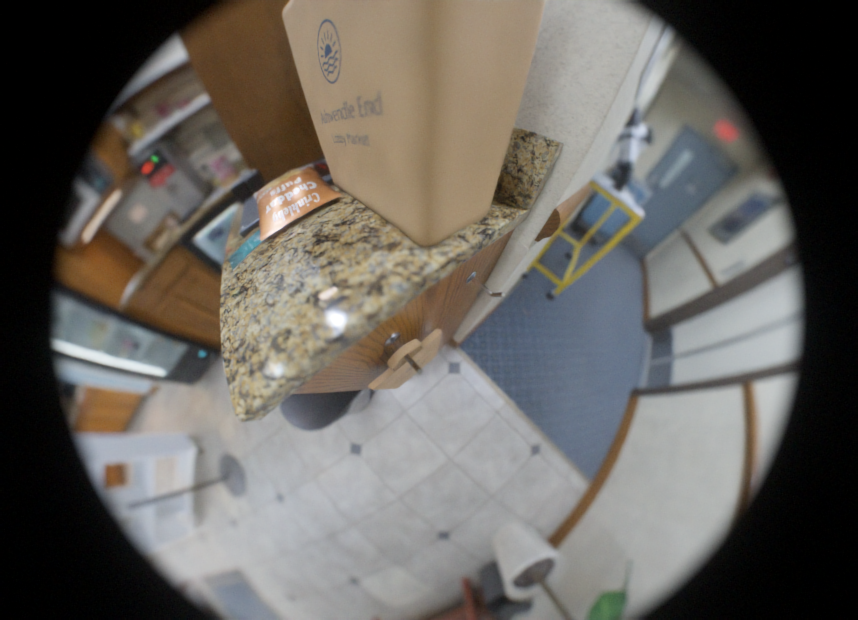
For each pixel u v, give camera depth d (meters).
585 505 0.442
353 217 0.174
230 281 0.135
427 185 0.092
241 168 0.583
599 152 0.138
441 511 0.576
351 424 0.799
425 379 0.933
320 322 0.115
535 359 0.981
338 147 0.128
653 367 0.798
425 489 0.644
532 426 0.790
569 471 0.623
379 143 0.088
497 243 0.246
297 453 0.677
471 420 0.828
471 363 0.974
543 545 0.285
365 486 0.635
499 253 0.301
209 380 0.778
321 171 0.246
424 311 0.239
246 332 0.108
